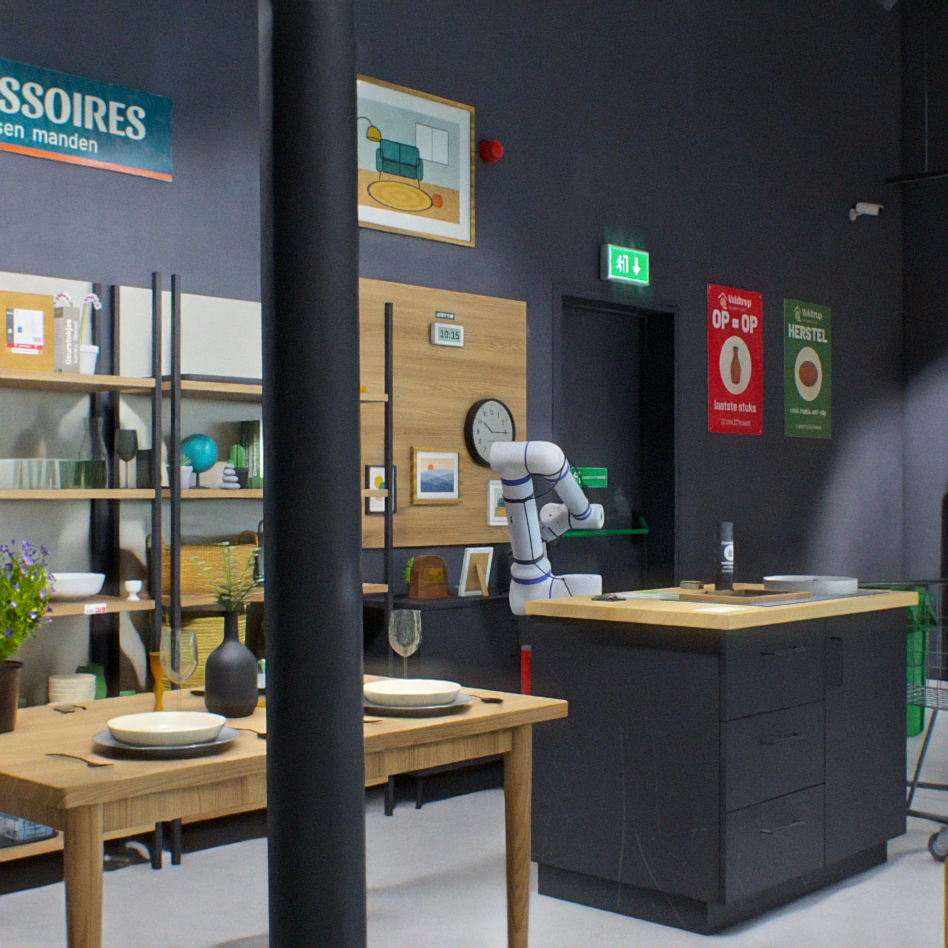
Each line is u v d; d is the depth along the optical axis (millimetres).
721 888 3902
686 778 3980
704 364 7674
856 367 8932
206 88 5259
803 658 4206
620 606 4142
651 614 4033
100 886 2395
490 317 6376
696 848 3957
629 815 4113
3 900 4280
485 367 6350
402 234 5990
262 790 2673
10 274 4666
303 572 93
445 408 6160
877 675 4549
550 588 5592
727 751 3902
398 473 5951
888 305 9257
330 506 93
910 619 7012
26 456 4707
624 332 7485
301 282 93
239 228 5371
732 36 7896
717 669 3913
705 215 7688
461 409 6235
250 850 4889
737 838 3939
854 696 4436
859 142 8978
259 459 5236
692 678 3968
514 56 6537
